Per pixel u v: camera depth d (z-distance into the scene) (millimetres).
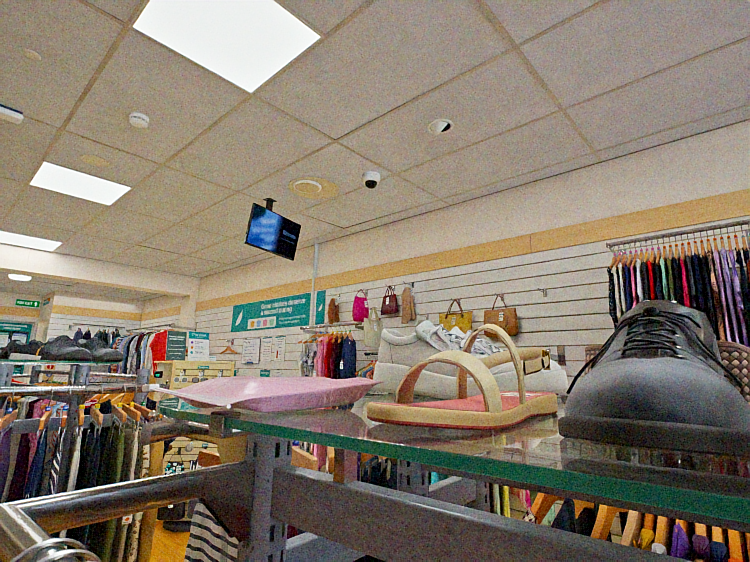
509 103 2236
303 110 2336
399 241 3976
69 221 4224
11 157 2927
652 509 510
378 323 3806
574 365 2718
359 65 1982
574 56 1897
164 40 1845
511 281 3115
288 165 2962
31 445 2163
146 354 6065
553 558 289
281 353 4909
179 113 2378
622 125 2416
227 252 5266
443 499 784
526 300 3012
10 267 5058
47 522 336
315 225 4205
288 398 342
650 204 2597
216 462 811
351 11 1680
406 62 1957
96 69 2034
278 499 470
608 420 187
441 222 3676
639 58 1902
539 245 3005
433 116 2362
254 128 2515
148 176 3177
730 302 1857
